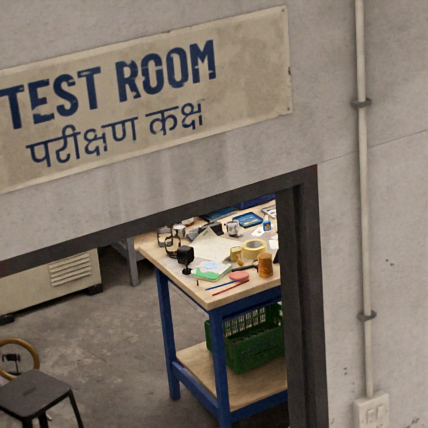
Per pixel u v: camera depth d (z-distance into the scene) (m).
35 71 2.213
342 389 2.964
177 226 5.259
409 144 2.794
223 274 4.878
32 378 4.631
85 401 5.588
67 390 4.527
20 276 6.341
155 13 2.310
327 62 2.578
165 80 2.370
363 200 2.750
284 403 5.429
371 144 2.730
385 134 2.742
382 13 2.613
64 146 2.301
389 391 3.060
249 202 6.969
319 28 2.535
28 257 2.349
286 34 2.489
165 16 2.324
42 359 5.991
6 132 2.225
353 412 3.015
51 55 2.224
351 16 2.570
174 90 2.390
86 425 5.397
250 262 4.979
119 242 6.721
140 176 2.423
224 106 2.469
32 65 2.206
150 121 2.385
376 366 3.001
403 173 2.816
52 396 4.495
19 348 6.117
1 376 5.498
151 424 5.360
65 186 2.338
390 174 2.795
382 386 3.039
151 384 5.680
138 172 2.417
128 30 2.292
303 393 2.954
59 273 6.459
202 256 5.069
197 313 6.310
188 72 2.393
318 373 2.898
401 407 3.107
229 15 2.403
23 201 2.299
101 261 7.015
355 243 2.812
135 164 2.407
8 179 2.261
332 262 2.794
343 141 2.681
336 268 2.808
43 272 6.409
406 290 2.962
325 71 2.584
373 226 2.824
